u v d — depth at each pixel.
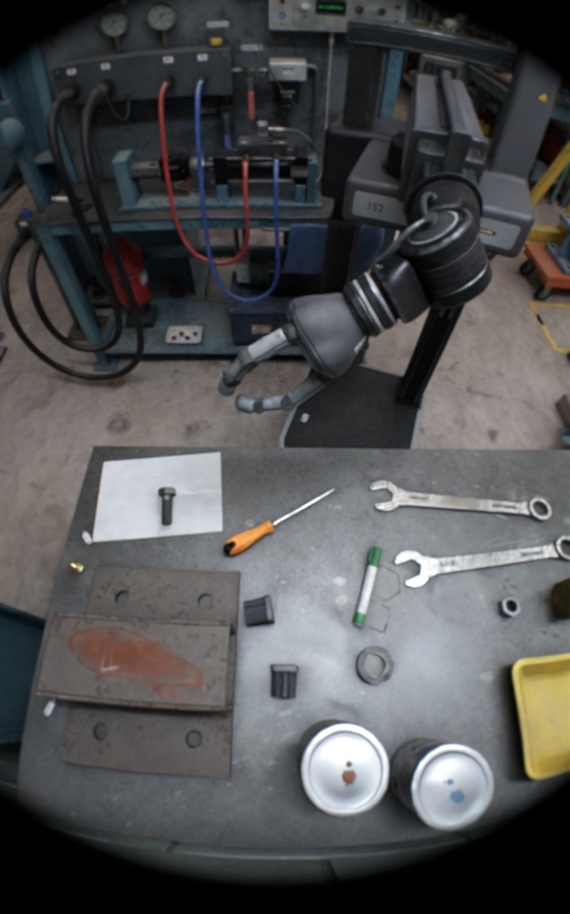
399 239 0.340
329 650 0.610
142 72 1.130
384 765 0.425
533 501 0.738
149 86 1.168
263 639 0.619
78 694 0.468
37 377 1.930
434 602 0.649
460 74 3.087
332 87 1.268
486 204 0.658
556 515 0.733
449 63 3.057
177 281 2.172
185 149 1.451
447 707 0.559
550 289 2.211
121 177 1.275
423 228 0.339
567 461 0.802
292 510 0.743
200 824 0.474
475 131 0.454
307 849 0.449
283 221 1.347
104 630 0.514
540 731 0.527
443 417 1.792
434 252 0.325
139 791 0.496
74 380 1.917
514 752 0.516
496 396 1.864
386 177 0.705
